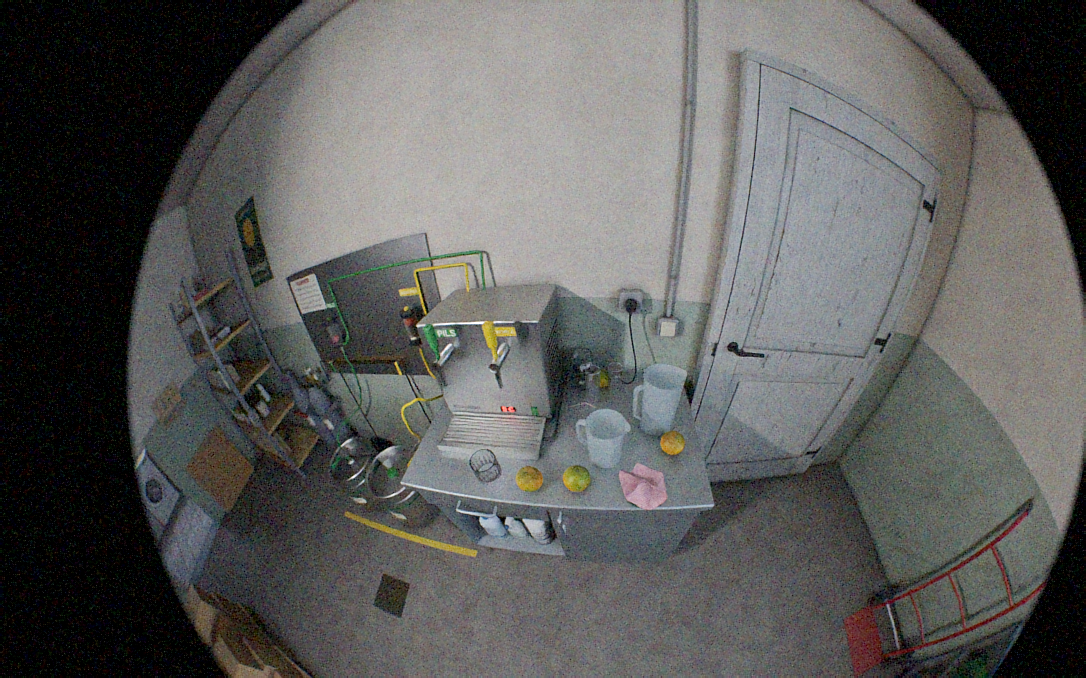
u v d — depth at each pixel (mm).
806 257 811
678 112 595
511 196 771
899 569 875
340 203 674
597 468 839
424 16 266
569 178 743
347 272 861
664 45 443
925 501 848
